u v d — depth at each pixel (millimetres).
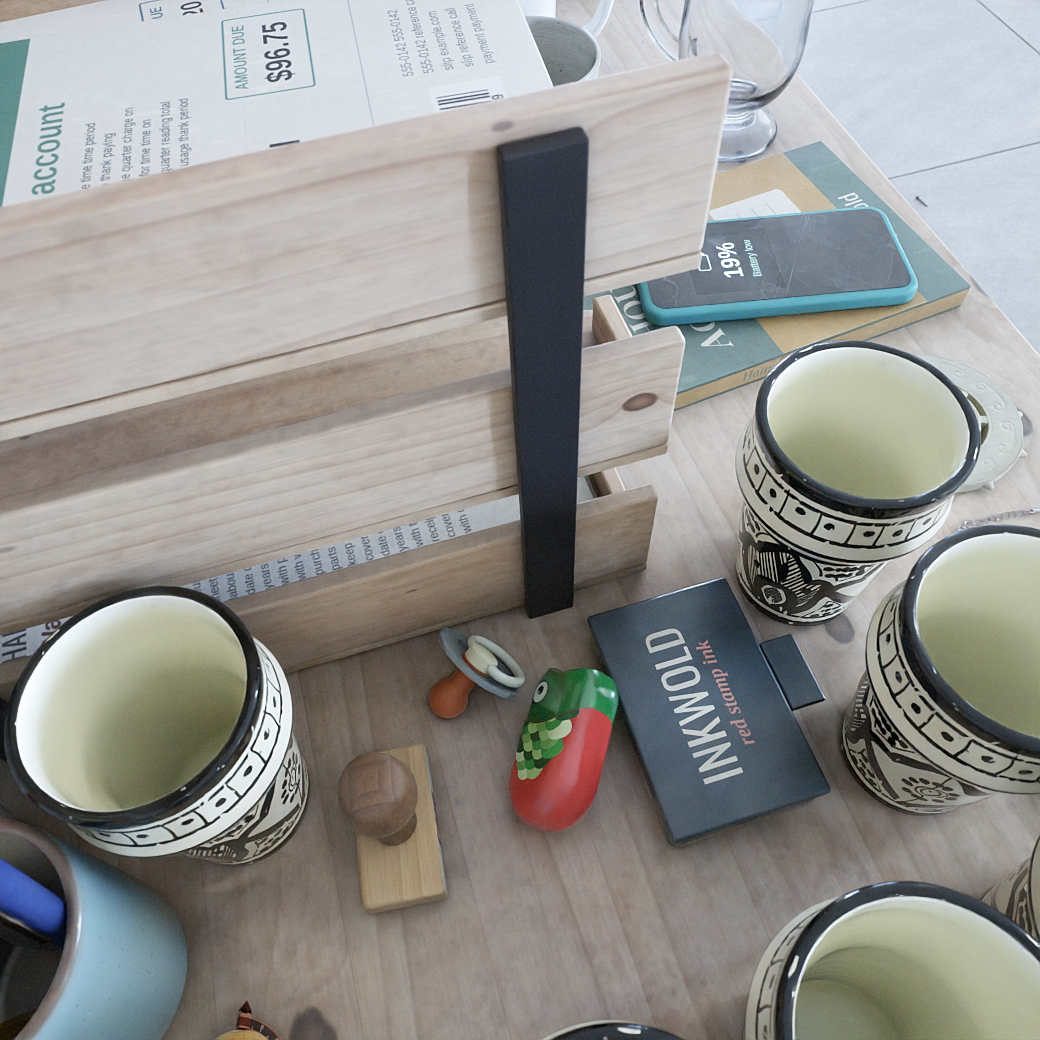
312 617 361
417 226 219
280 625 359
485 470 313
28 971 331
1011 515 429
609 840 356
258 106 298
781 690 366
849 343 340
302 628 366
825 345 340
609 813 361
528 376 269
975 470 436
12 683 336
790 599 380
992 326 496
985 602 320
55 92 308
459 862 353
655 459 457
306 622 363
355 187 206
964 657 348
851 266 489
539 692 368
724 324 484
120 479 266
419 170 207
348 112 294
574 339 261
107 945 268
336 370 362
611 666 374
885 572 415
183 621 307
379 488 303
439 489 314
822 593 368
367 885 333
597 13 626
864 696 332
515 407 282
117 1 345
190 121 295
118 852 279
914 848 349
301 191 202
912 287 479
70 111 302
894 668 287
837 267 489
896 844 350
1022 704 332
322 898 348
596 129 212
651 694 366
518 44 312
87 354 222
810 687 366
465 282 239
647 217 239
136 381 234
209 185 195
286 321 232
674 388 306
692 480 448
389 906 332
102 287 207
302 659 389
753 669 370
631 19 684
